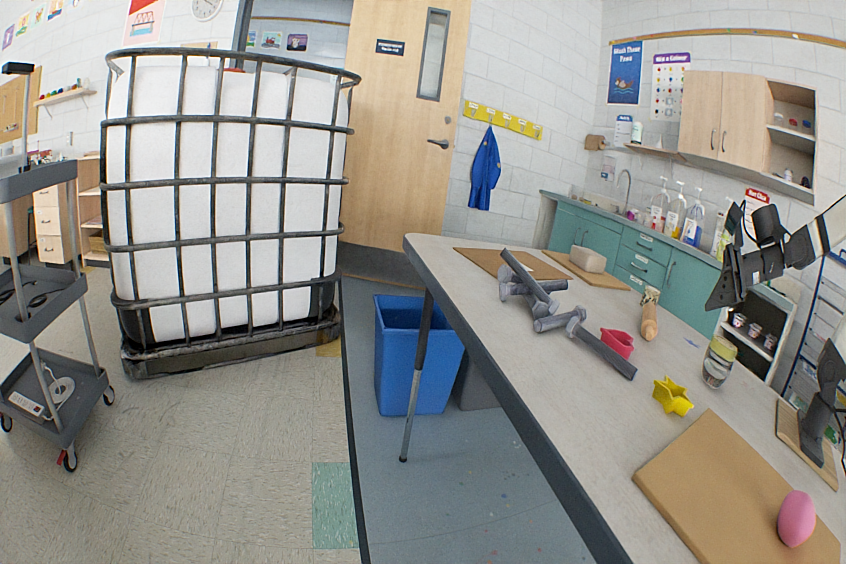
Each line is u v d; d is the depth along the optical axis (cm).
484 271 70.9
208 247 113.7
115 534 46.6
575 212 235.7
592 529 18.6
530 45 239.0
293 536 72.5
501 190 275.2
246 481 83.9
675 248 141.7
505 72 242.7
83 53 136.8
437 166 227.2
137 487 63.5
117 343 115.1
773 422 24.0
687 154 151.6
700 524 14.1
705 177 154.1
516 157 269.0
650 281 160.8
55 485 42.8
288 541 70.7
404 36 201.1
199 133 98.2
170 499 66.6
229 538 64.9
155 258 99.1
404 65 207.4
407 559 73.3
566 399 32.4
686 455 21.8
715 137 124.3
